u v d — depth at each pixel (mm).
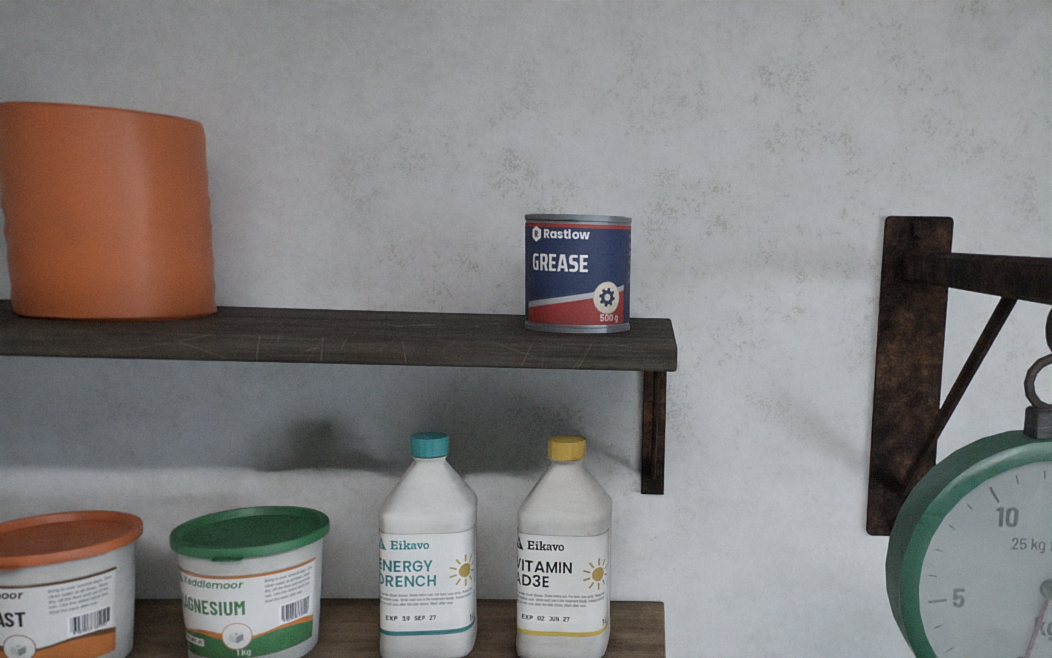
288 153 975
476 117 971
